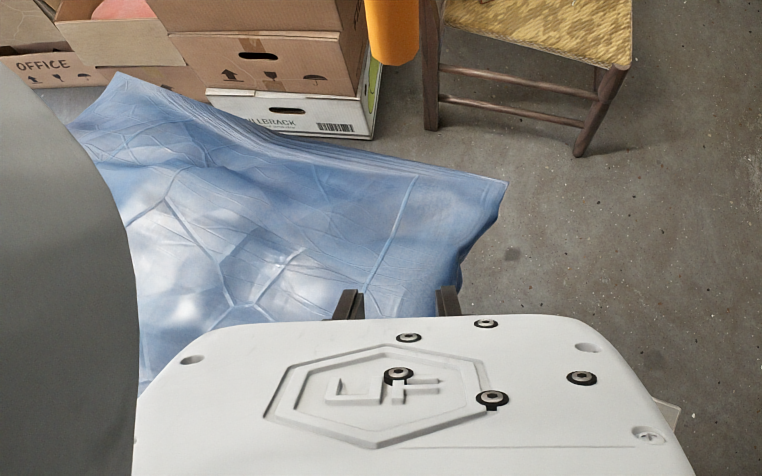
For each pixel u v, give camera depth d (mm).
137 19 1259
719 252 1362
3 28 1400
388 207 567
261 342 127
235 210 498
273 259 506
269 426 88
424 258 528
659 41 1540
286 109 1450
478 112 1544
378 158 633
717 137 1443
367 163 632
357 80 1324
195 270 487
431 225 566
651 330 1336
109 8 1346
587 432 82
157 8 1086
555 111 1519
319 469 75
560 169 1474
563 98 1526
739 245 1359
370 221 550
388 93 1592
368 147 1555
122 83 708
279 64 1235
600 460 74
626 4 1078
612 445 78
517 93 1546
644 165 1449
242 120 672
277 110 1453
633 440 79
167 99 694
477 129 1531
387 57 63
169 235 495
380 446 82
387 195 581
